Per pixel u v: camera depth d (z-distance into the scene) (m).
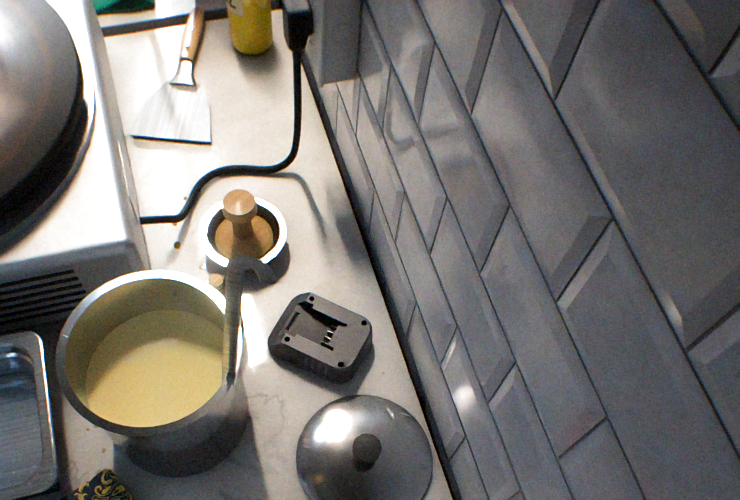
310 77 0.881
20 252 0.603
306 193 0.798
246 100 0.853
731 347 0.251
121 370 0.598
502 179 0.407
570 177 0.331
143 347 0.607
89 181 0.636
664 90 0.254
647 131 0.268
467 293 0.505
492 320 0.473
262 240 0.743
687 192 0.254
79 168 0.642
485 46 0.389
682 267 0.267
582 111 0.308
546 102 0.340
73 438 0.671
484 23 0.381
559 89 0.328
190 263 0.755
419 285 0.620
